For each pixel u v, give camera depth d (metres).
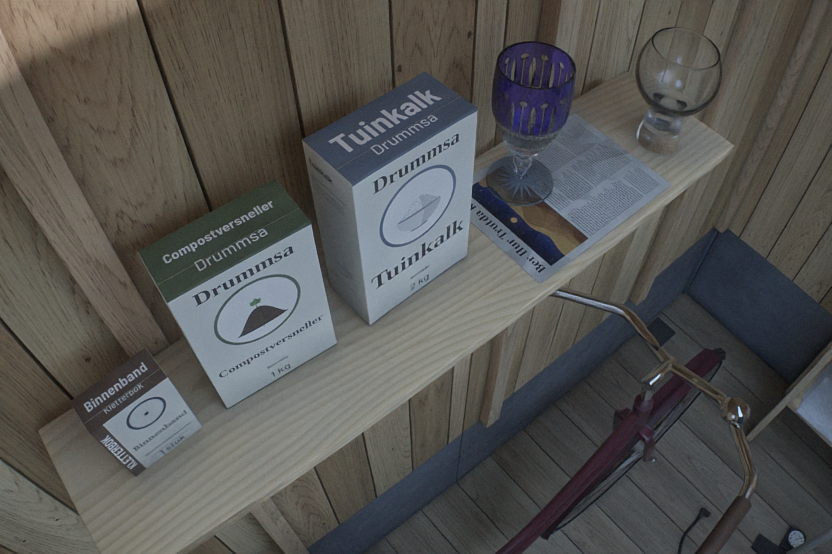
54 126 0.493
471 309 0.734
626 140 0.882
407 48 0.700
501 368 1.520
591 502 2.016
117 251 0.622
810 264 1.939
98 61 0.483
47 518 0.818
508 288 0.748
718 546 0.928
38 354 0.633
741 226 2.111
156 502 0.611
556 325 1.687
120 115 0.529
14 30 0.419
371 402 0.672
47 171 0.482
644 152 0.869
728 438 2.168
